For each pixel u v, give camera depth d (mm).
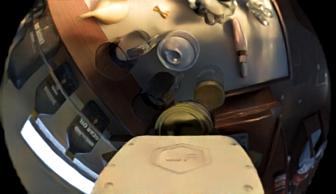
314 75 655
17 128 183
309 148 693
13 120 167
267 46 268
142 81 500
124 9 308
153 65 441
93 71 348
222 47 330
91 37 347
